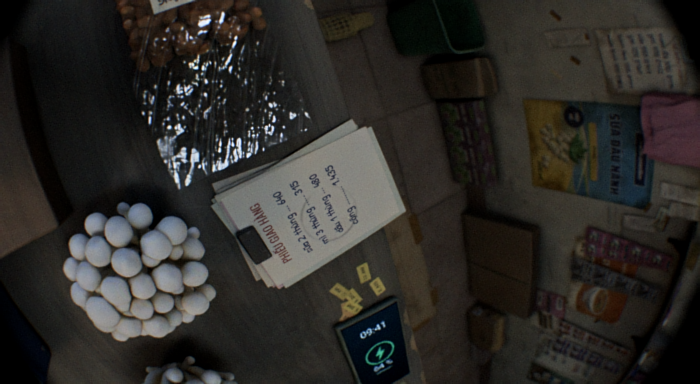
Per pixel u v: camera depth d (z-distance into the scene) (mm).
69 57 170
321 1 1029
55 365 177
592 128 848
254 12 211
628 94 681
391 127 1246
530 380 1538
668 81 536
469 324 1730
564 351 1215
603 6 611
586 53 751
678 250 605
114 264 146
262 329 282
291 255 278
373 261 329
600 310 1001
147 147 216
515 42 958
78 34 169
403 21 1086
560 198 1069
